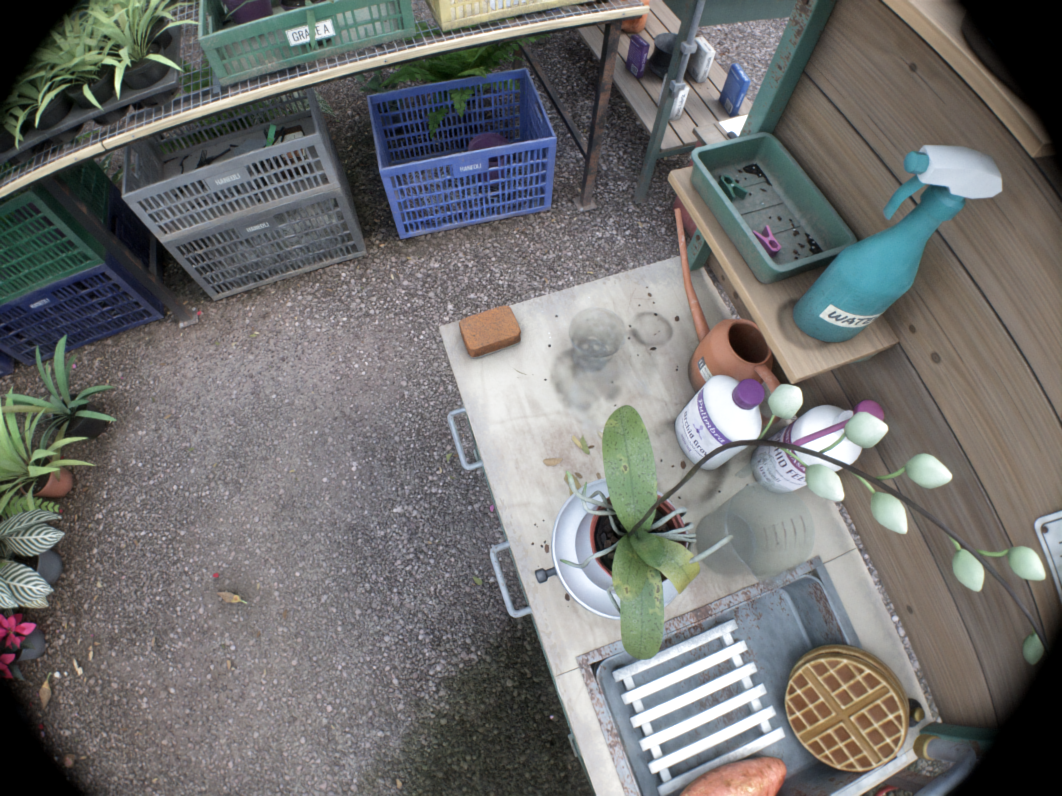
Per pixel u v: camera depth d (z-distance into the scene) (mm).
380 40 1200
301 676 1384
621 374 856
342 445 1646
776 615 797
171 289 1882
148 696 1347
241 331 1808
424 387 1719
